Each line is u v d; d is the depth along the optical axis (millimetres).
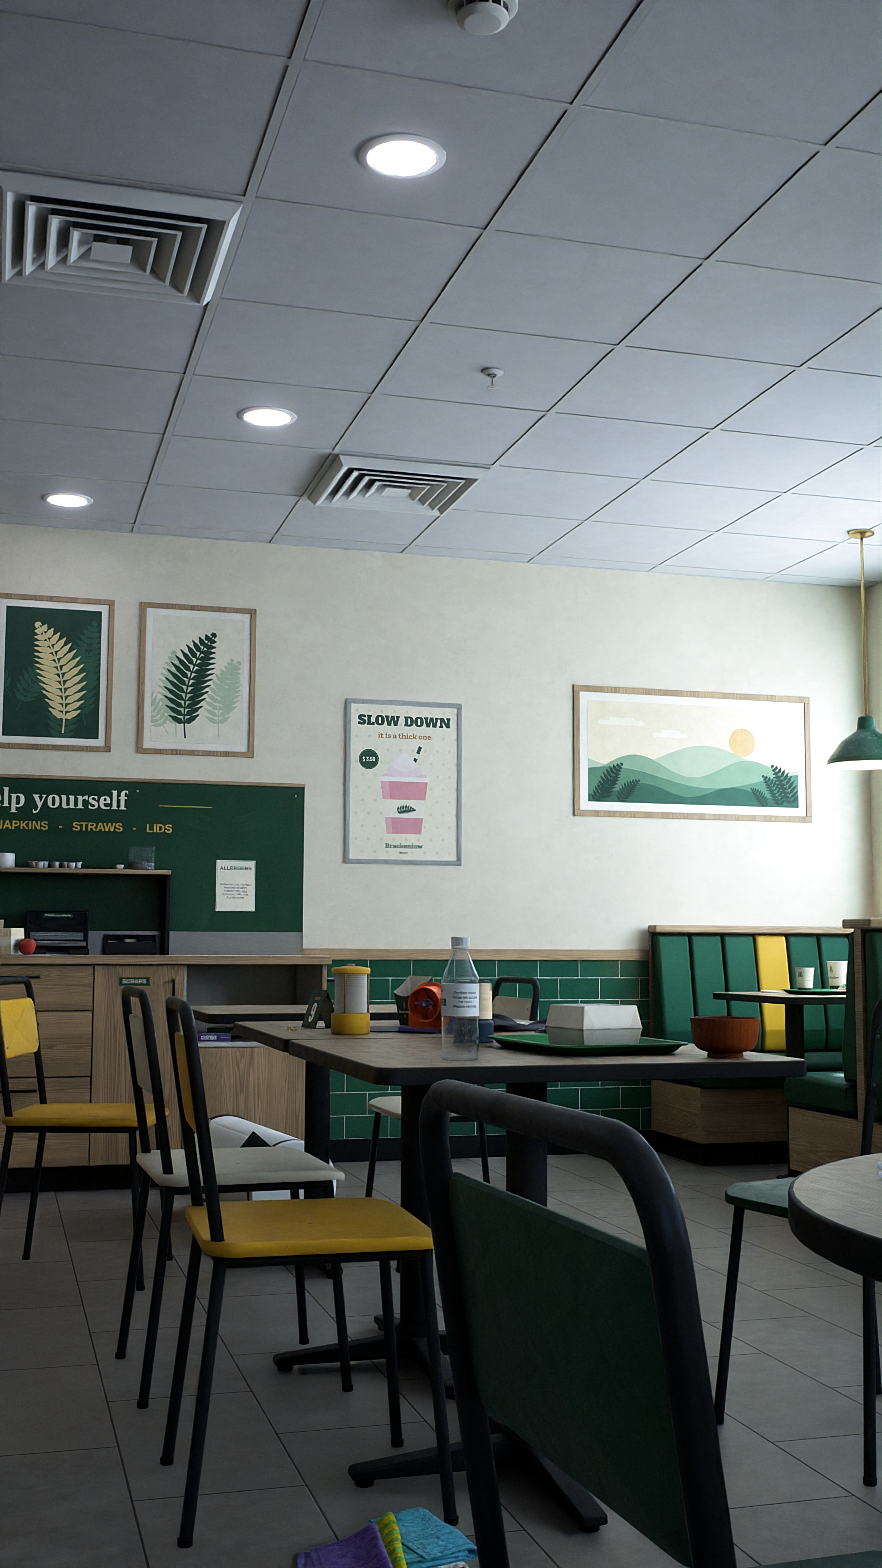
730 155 3548
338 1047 2898
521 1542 2456
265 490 6173
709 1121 6704
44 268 4065
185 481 6058
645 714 7401
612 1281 835
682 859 7384
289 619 6969
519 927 7126
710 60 3168
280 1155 3583
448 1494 2530
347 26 3056
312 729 6948
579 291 4288
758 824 7513
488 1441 1100
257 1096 6118
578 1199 5813
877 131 3440
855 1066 5516
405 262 4111
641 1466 828
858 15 3012
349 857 6931
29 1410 3141
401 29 3066
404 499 6156
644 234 3943
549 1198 5833
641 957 7258
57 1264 4583
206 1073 6072
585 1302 865
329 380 4971
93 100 3328
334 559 7054
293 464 5839
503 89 3279
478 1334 1061
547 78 3236
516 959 7088
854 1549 2432
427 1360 3364
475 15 2939
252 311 4433
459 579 7211
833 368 4848
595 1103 7136
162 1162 3242
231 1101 6088
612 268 4142
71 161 3588
